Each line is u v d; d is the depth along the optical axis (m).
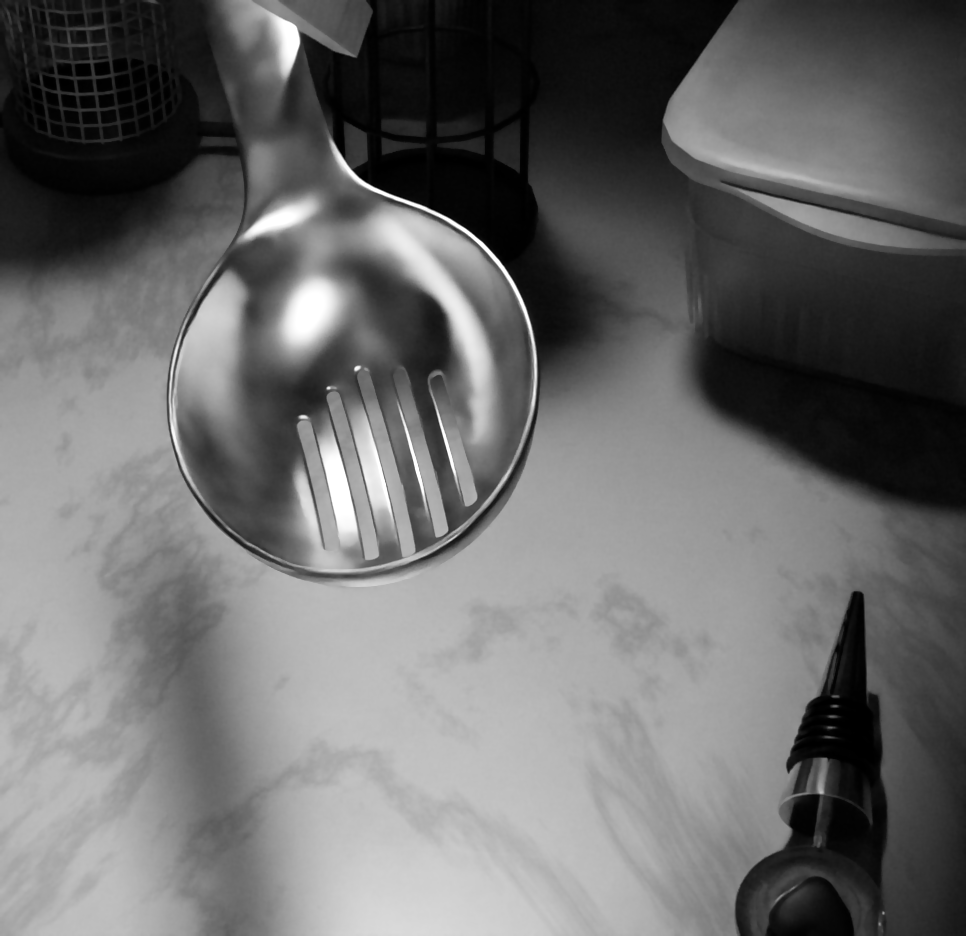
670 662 0.677
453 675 0.673
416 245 0.484
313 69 0.932
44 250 0.835
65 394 0.772
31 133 0.858
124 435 0.756
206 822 0.630
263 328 0.490
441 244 0.479
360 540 0.466
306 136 0.489
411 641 0.683
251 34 0.504
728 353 0.790
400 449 0.482
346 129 0.898
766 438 0.755
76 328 0.800
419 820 0.631
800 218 0.706
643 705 0.664
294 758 0.648
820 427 0.760
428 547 0.432
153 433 0.757
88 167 0.852
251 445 0.480
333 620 0.690
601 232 0.845
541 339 0.796
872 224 0.704
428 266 0.485
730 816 0.632
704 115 0.739
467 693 0.667
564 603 0.696
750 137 0.734
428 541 0.459
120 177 0.857
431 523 0.465
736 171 0.717
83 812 0.633
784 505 0.730
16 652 0.680
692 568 0.708
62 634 0.685
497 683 0.670
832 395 0.773
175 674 0.673
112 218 0.851
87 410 0.766
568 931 0.602
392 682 0.670
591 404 0.769
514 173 0.861
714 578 0.704
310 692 0.667
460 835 0.626
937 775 0.644
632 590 0.700
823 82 0.759
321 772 0.644
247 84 0.497
